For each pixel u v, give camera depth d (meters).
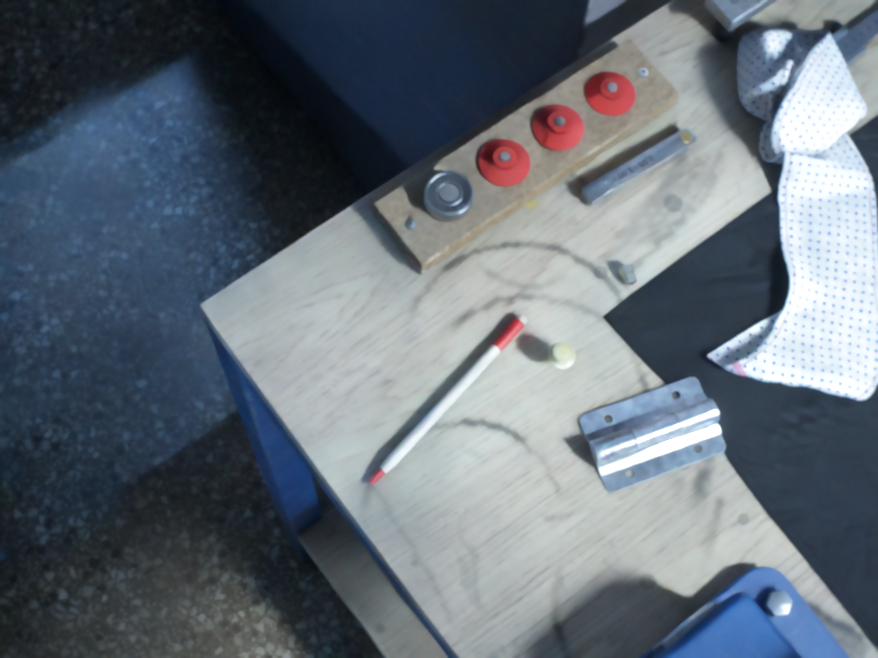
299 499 1.405
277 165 1.923
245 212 1.896
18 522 1.733
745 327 0.937
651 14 1.029
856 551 0.881
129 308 1.842
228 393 1.802
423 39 1.371
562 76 1.006
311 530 1.537
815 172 0.961
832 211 0.967
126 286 1.854
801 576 0.876
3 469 1.758
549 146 0.962
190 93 1.963
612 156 0.983
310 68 1.792
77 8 2.015
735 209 0.970
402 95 1.534
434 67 1.393
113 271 1.861
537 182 0.954
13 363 1.811
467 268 0.949
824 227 0.961
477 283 0.946
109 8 2.015
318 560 1.525
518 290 0.944
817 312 0.938
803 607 0.854
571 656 0.856
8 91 1.961
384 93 1.586
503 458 0.902
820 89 0.967
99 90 1.963
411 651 1.491
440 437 0.906
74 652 1.674
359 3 1.471
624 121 0.973
